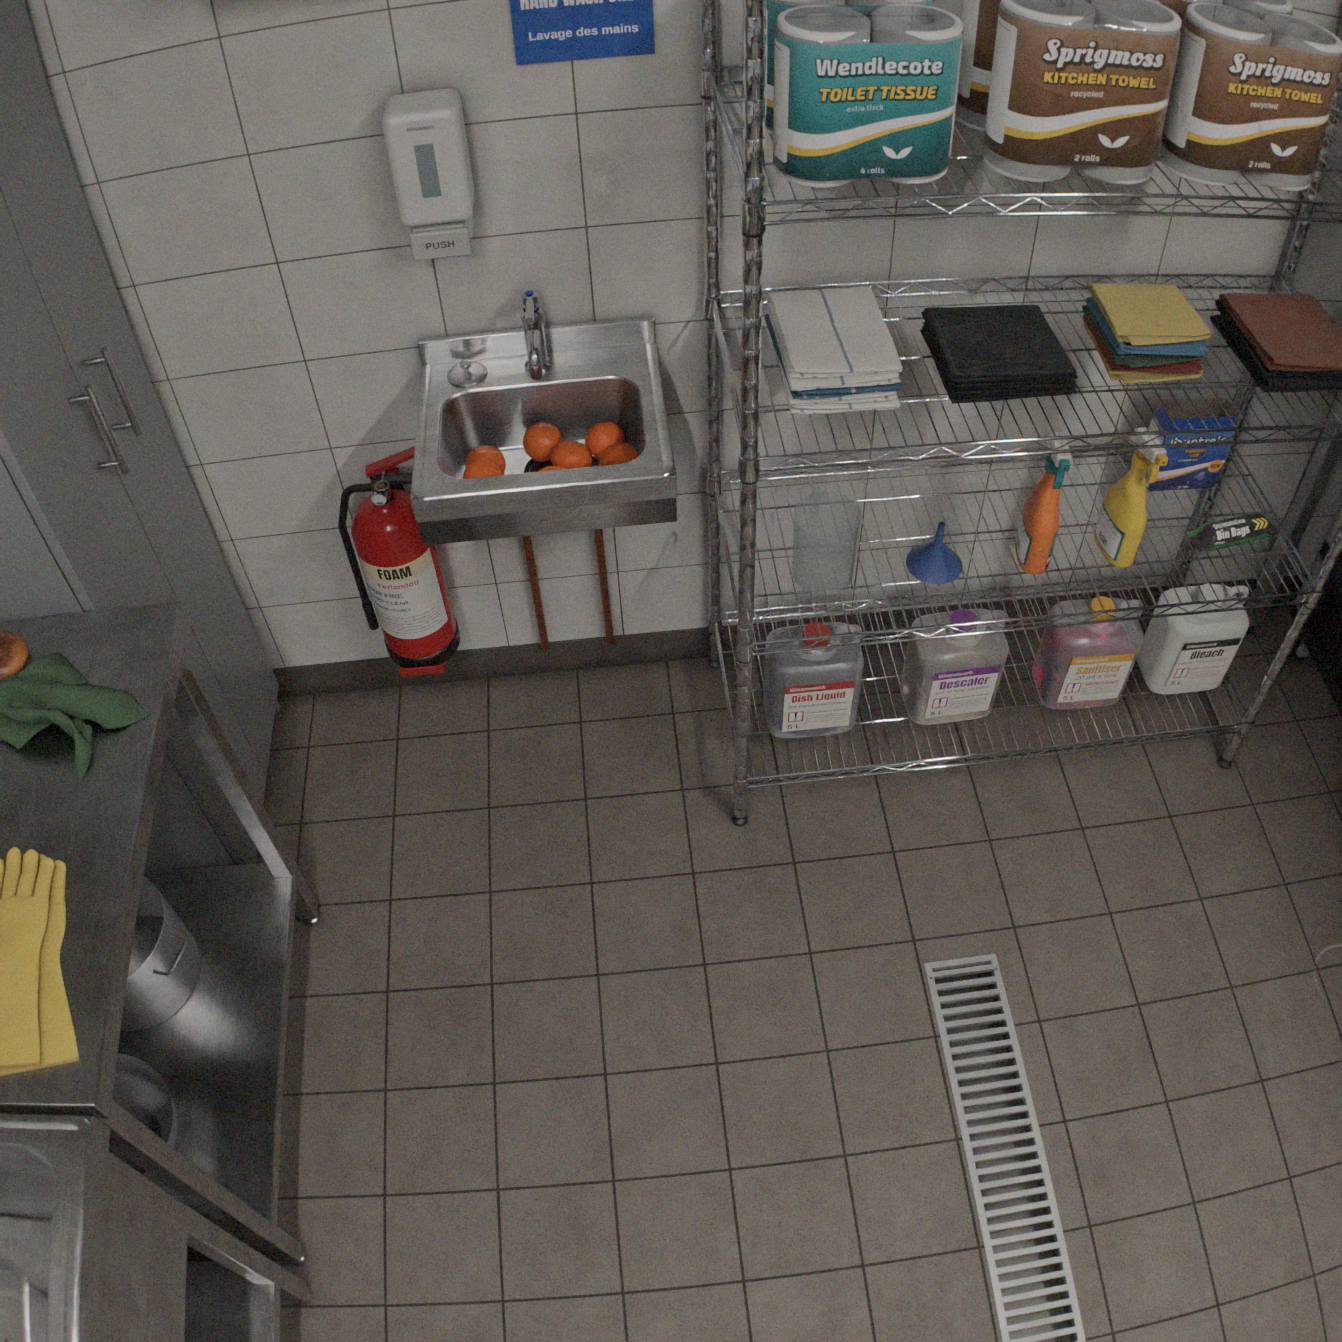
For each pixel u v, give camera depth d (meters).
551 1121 2.021
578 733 2.561
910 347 2.064
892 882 2.301
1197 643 2.226
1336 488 2.422
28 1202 1.273
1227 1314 1.710
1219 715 2.519
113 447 1.657
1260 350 1.727
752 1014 2.139
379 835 2.414
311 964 2.230
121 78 1.523
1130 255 1.933
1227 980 2.118
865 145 1.319
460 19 1.535
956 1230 1.861
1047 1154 1.935
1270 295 1.821
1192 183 1.819
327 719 2.611
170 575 1.964
